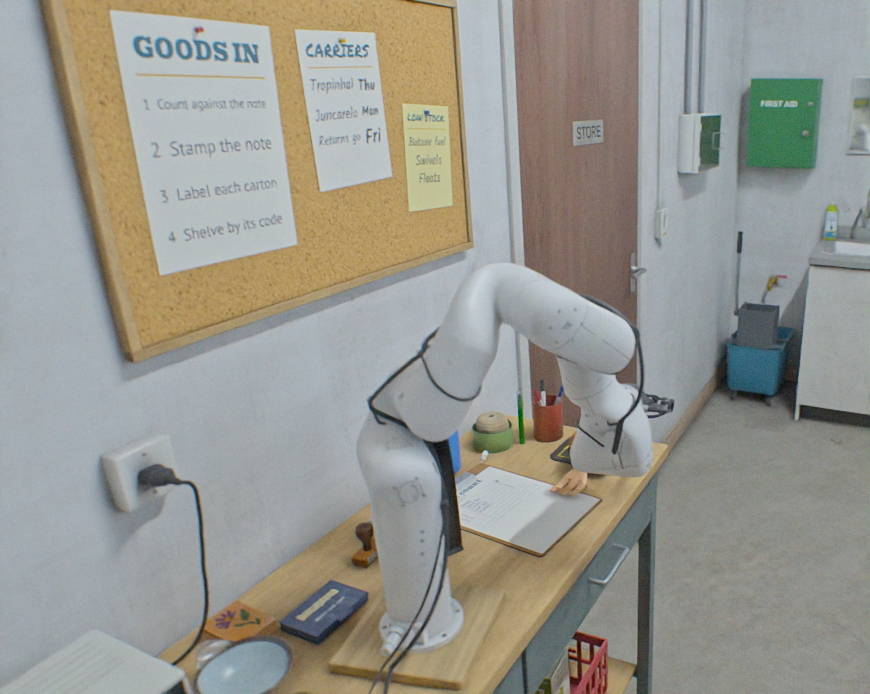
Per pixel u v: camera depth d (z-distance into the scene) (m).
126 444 0.950
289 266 1.160
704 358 3.888
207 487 1.087
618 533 1.471
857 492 3.085
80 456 0.897
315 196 1.191
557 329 0.912
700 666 2.138
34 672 0.776
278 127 1.098
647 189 2.672
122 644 0.825
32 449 0.840
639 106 2.524
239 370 1.115
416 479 0.927
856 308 3.445
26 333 0.817
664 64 2.700
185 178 0.965
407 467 0.924
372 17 1.249
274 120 1.089
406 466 0.924
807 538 2.764
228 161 1.024
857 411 3.616
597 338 0.962
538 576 1.209
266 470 1.193
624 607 2.394
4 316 0.792
